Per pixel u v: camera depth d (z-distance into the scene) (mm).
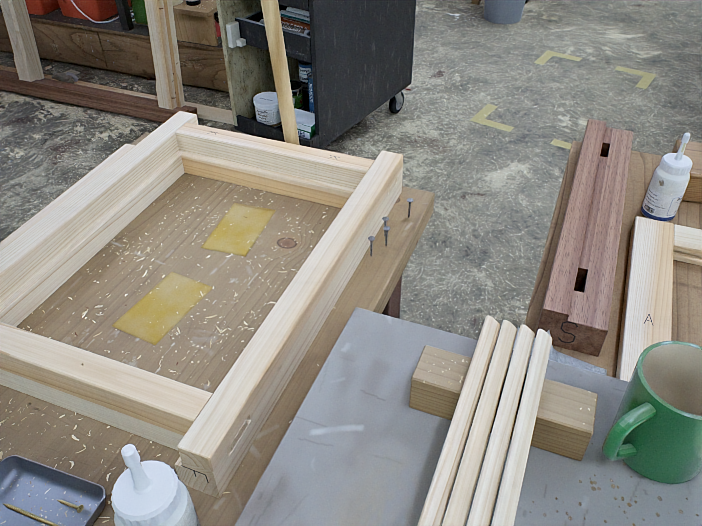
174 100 2731
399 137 2691
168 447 660
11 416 692
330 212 970
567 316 928
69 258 852
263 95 2430
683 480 543
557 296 954
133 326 791
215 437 587
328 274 763
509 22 3645
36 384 687
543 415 548
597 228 1098
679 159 1139
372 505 535
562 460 565
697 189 1230
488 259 2081
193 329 787
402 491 544
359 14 2235
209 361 748
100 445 663
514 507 473
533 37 3502
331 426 595
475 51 3368
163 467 507
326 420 600
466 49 3389
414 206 980
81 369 650
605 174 1226
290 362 711
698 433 495
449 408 586
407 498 539
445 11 3825
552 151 2590
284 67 954
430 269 2047
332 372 644
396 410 608
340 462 566
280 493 544
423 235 2181
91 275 866
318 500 539
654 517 525
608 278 1001
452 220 2244
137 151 977
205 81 2994
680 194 1163
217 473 595
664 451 520
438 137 2687
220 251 901
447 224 2227
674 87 3015
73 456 654
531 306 1037
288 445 580
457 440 513
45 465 622
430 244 2144
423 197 998
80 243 865
